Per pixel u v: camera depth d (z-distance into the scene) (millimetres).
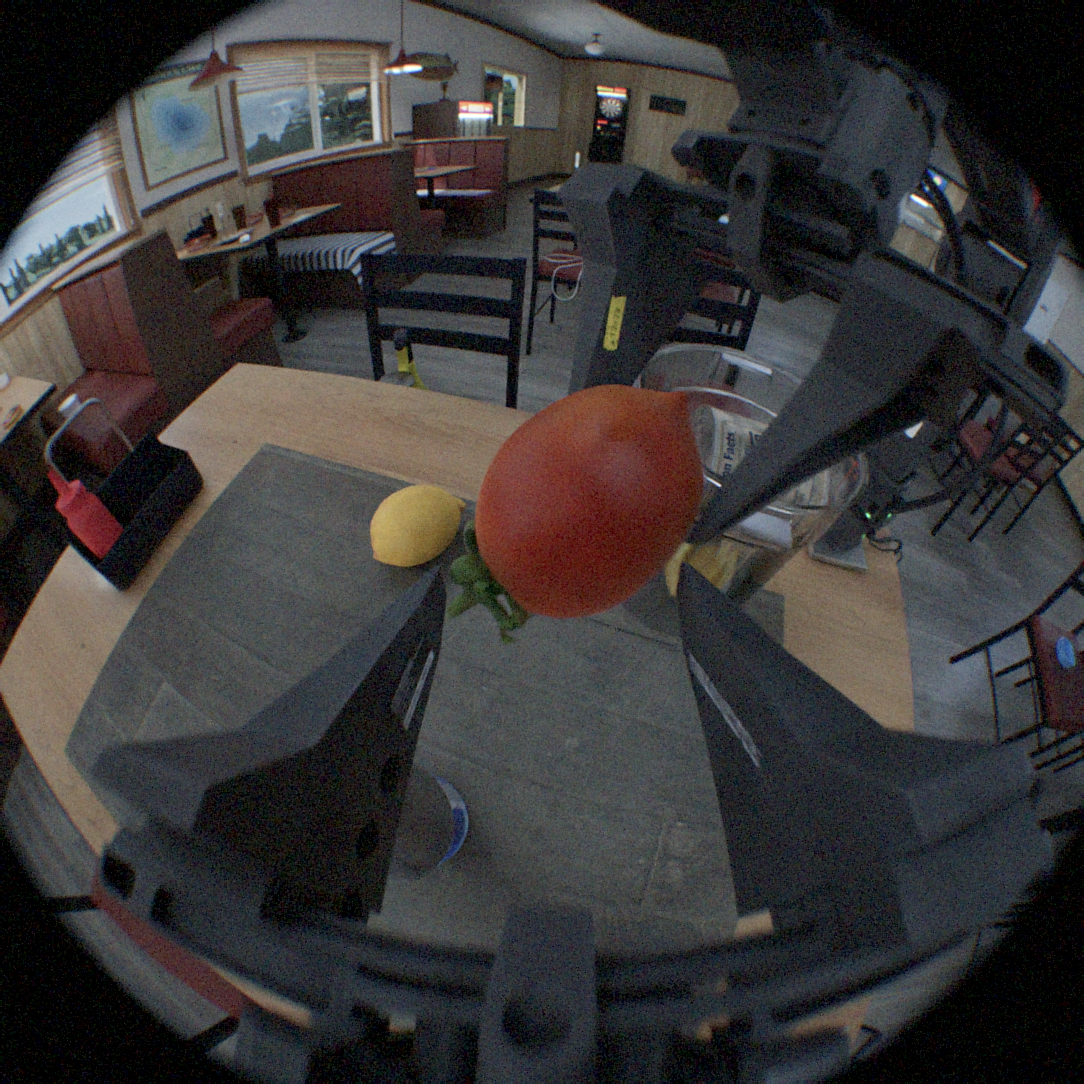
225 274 2101
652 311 128
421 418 567
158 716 301
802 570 452
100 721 279
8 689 252
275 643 366
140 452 399
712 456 242
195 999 416
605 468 91
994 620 1253
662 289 125
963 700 1046
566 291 2612
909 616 1265
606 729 344
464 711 347
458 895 255
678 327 977
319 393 602
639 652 387
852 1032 136
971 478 258
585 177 105
